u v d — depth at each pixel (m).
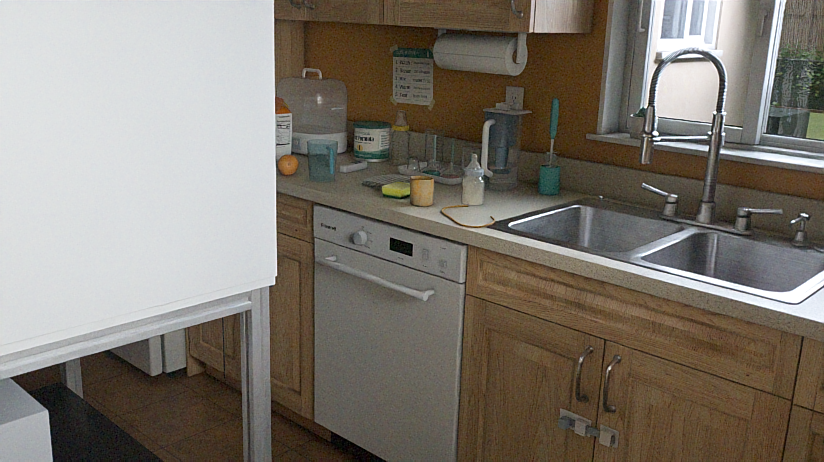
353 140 3.209
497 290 2.083
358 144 2.927
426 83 2.917
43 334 1.444
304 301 2.647
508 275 2.054
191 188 1.599
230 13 1.581
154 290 1.587
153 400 3.053
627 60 2.485
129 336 1.586
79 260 1.464
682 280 1.727
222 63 1.591
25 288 1.404
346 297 2.481
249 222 1.717
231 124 1.635
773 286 2.031
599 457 1.955
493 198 2.424
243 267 1.730
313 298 2.611
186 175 1.585
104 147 1.454
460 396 2.238
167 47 1.501
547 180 2.477
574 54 2.494
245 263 1.732
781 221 2.137
